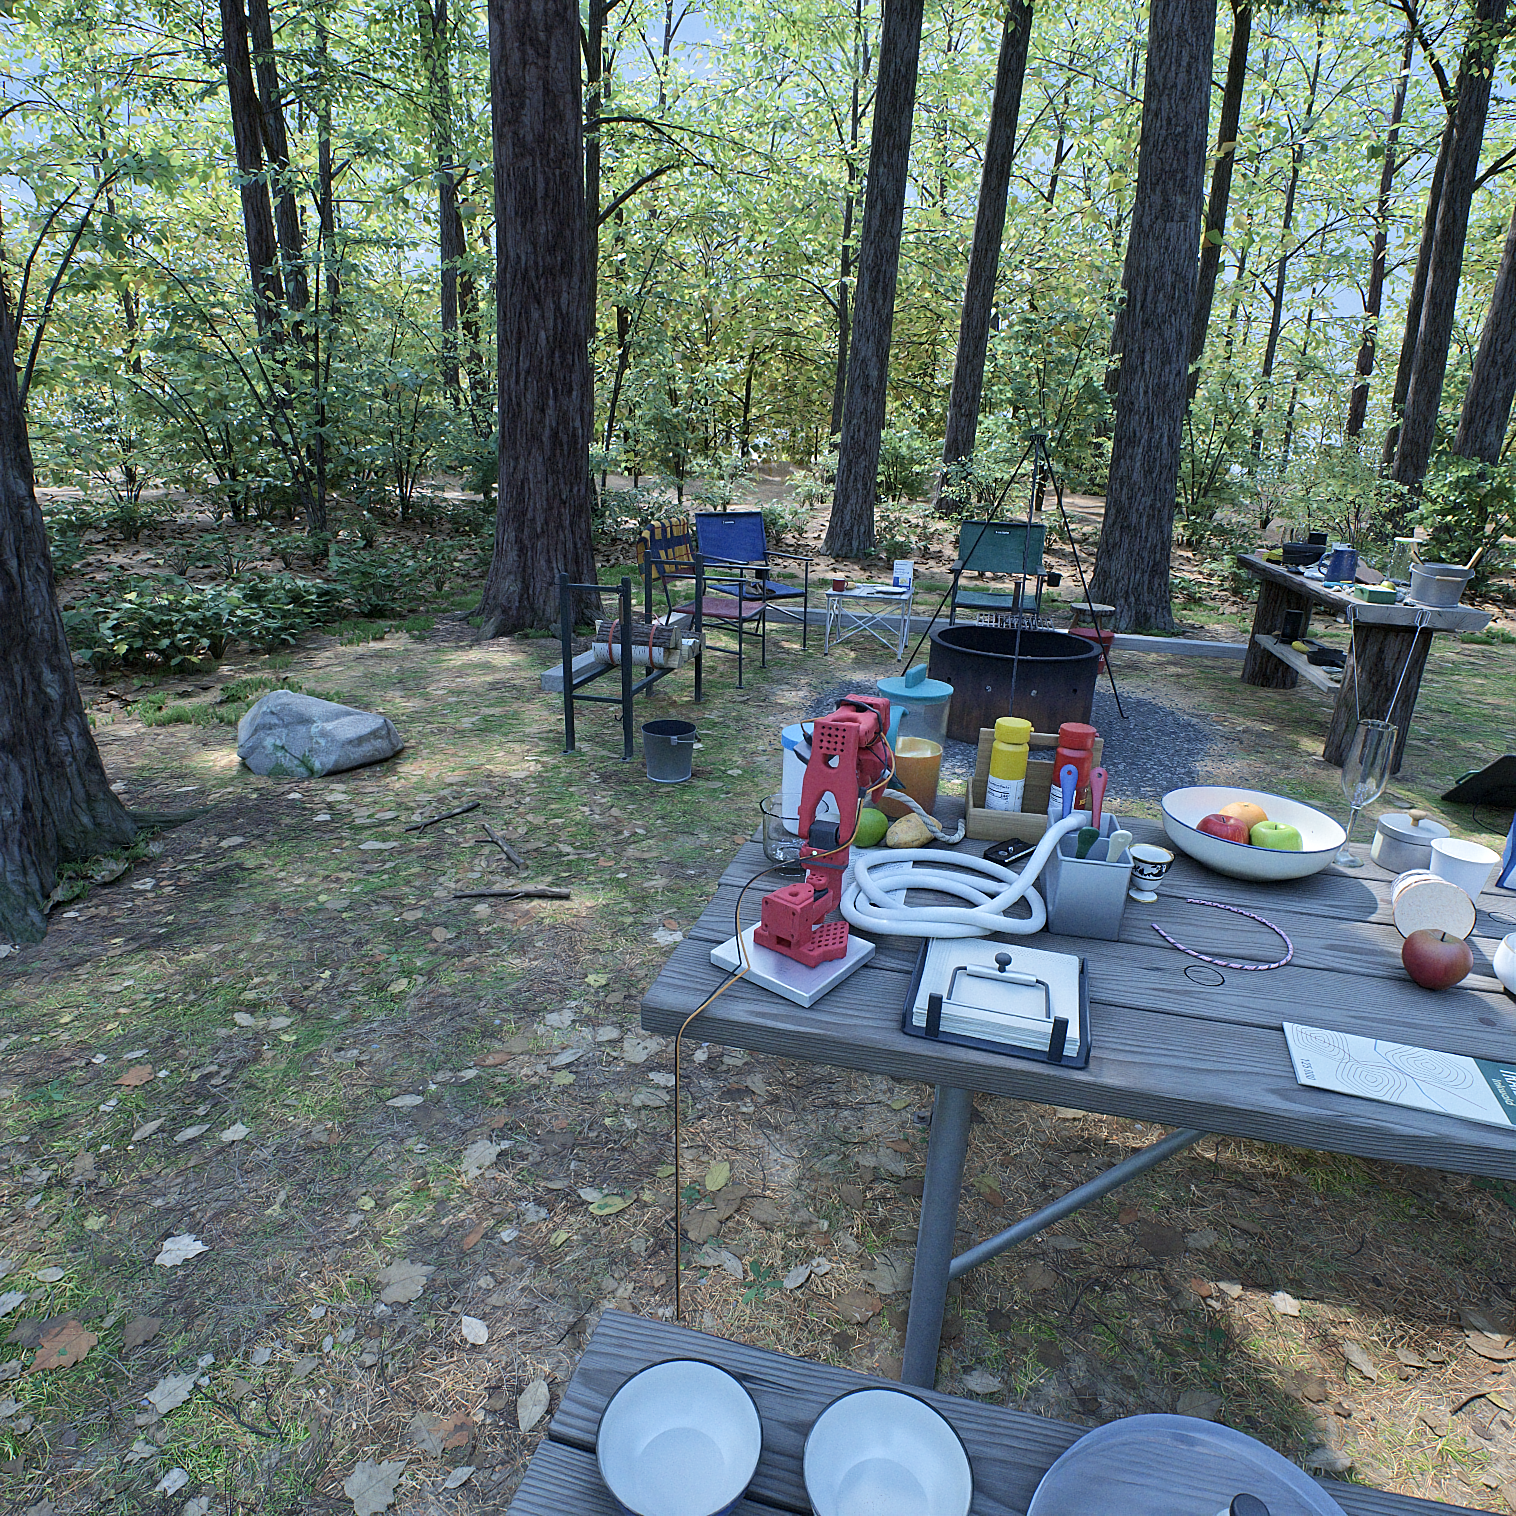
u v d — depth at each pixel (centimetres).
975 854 132.2
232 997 216.1
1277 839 124.8
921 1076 88.9
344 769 362.8
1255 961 105.6
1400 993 99.5
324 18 2142.9
